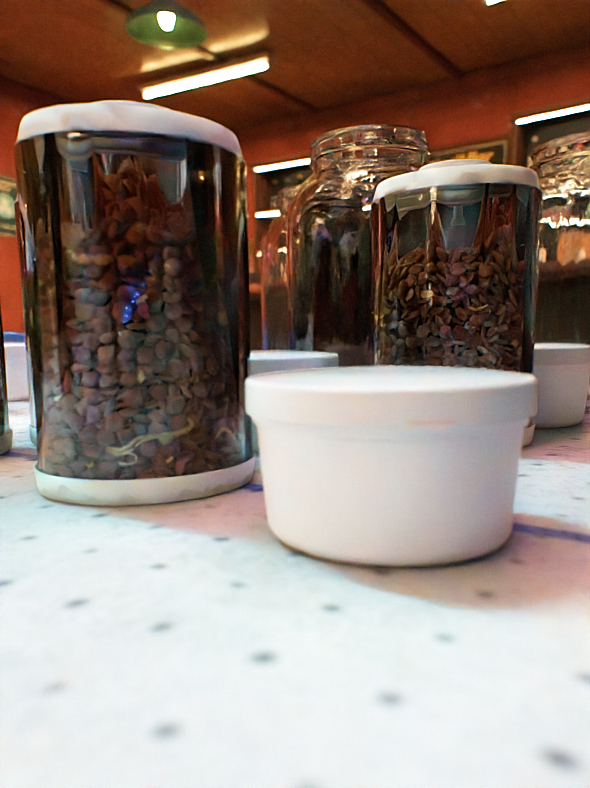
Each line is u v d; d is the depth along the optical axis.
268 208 6.518
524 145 5.285
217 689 0.172
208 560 0.262
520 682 0.175
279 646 0.193
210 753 0.148
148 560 0.264
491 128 5.437
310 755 0.147
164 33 3.241
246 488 0.376
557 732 0.156
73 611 0.220
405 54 5.067
